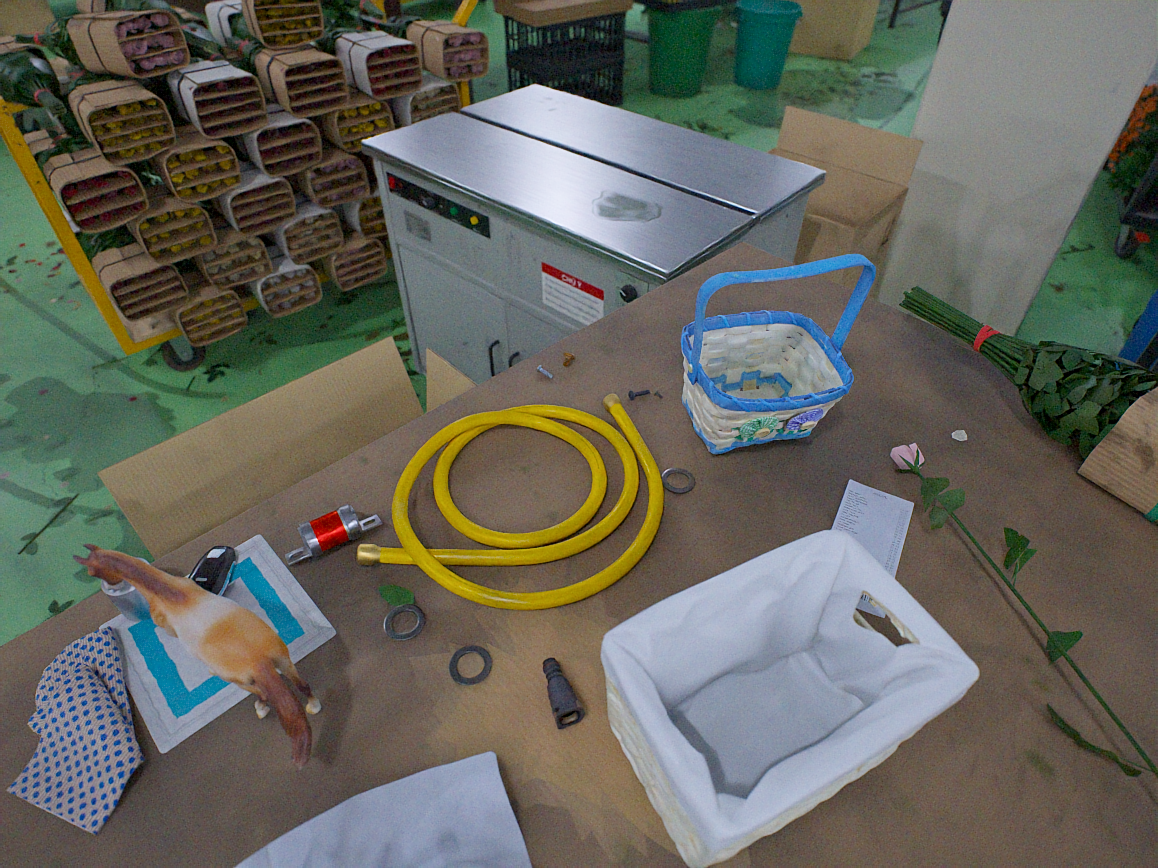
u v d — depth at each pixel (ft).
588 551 2.403
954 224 7.012
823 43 15.802
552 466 2.705
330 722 1.953
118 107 4.988
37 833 1.729
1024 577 2.326
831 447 2.790
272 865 1.497
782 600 1.881
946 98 6.431
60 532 5.566
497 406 2.967
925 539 2.446
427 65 6.631
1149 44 5.367
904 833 1.746
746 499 2.583
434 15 18.838
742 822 1.343
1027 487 2.632
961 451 2.776
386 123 6.492
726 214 4.334
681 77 13.347
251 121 5.746
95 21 5.086
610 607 2.238
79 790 1.792
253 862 1.478
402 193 5.305
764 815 1.354
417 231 5.465
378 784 1.831
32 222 9.649
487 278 5.143
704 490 2.615
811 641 1.967
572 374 3.132
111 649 2.063
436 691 2.024
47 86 5.723
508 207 4.447
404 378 3.867
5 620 4.962
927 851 1.715
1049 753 1.892
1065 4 5.541
